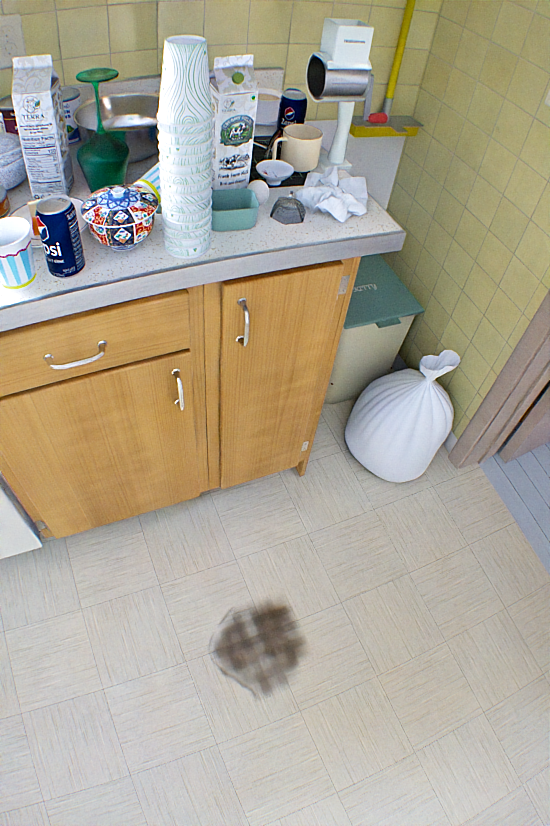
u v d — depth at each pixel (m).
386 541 1.553
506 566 1.539
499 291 1.345
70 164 0.873
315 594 1.429
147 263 0.798
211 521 1.527
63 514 1.228
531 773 1.163
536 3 0.918
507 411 1.508
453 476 1.721
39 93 0.723
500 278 1.327
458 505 1.655
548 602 1.475
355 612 1.409
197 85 0.601
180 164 0.682
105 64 1.006
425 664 1.335
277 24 1.083
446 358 1.488
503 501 1.682
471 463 1.751
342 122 0.982
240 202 0.895
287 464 1.506
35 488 1.099
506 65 1.063
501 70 1.083
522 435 1.646
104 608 1.328
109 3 0.903
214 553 1.468
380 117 1.005
